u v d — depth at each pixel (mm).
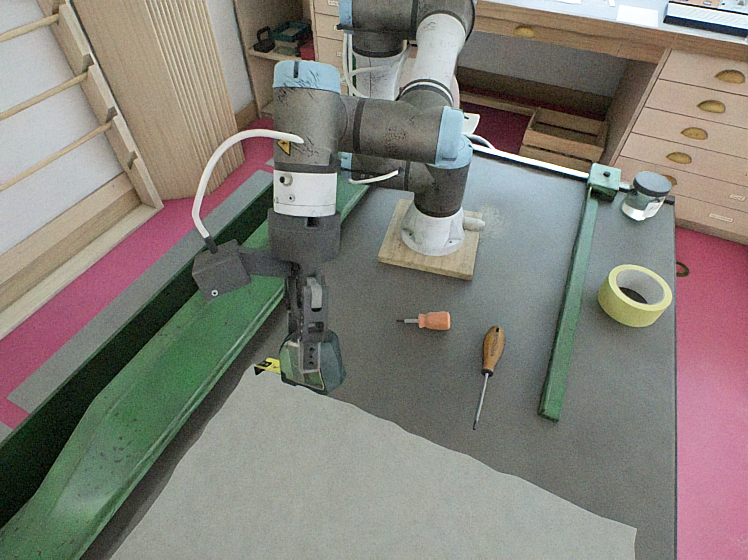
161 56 1715
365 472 561
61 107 1656
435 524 521
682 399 1495
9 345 1603
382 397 633
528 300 760
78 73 1638
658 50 1606
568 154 2437
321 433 594
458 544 507
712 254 1983
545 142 2332
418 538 511
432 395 637
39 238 1728
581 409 624
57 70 1598
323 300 397
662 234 881
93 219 1926
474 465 568
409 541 509
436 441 591
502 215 914
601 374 663
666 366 674
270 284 711
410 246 815
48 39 1535
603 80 2730
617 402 632
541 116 2529
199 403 596
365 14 545
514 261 823
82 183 1840
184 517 522
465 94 2668
